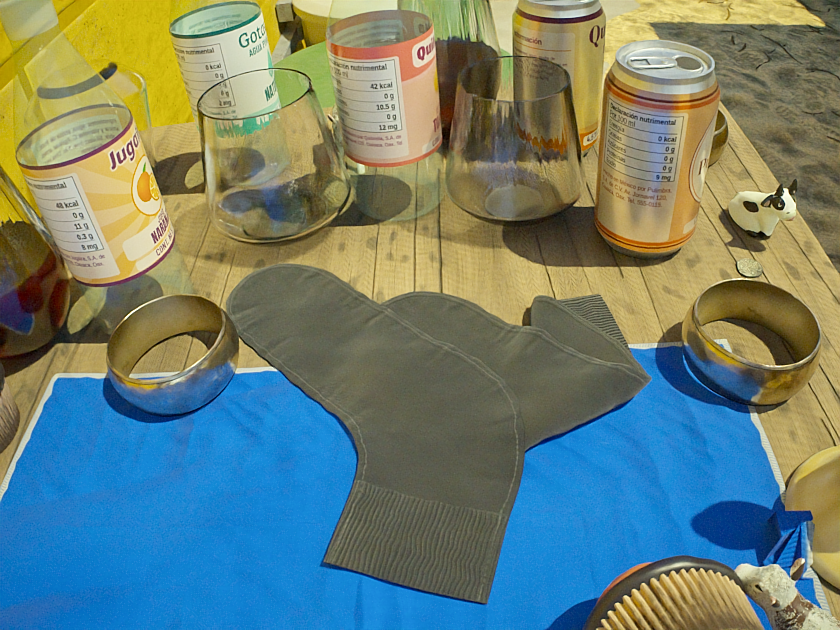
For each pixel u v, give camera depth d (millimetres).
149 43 746
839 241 1650
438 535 295
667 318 387
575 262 429
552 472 318
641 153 371
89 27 607
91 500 321
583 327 378
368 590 278
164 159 569
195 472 331
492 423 331
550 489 311
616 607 218
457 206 482
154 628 272
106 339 408
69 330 417
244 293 426
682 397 343
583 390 332
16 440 353
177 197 521
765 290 362
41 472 335
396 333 386
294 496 317
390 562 285
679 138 360
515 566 284
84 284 374
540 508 304
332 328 398
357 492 310
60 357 399
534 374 347
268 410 358
